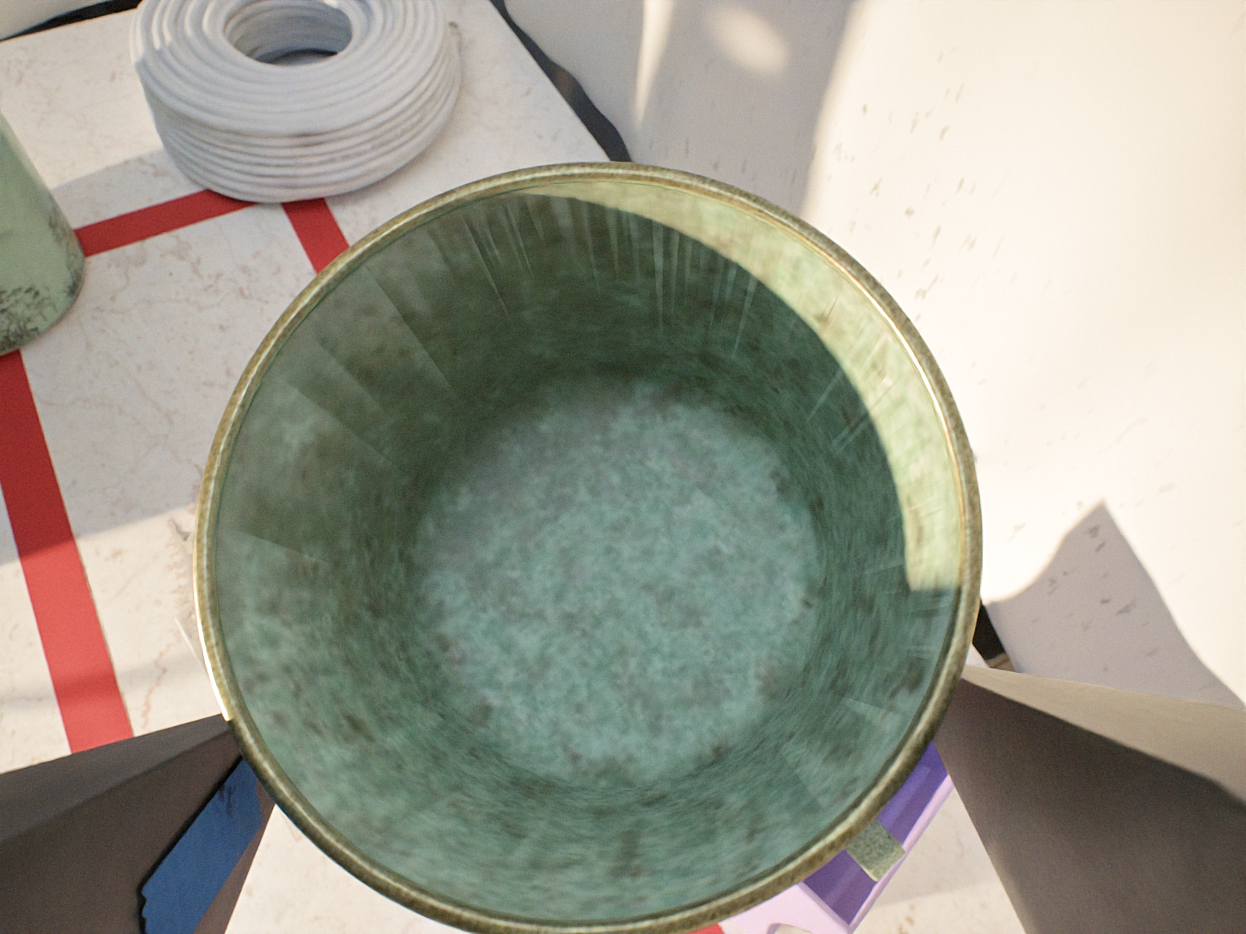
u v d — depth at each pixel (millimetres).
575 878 89
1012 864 82
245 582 95
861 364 99
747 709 127
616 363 135
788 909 253
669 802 112
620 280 115
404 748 107
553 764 126
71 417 400
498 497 139
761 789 100
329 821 84
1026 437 332
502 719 130
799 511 132
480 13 569
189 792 79
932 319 350
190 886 77
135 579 367
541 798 114
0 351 406
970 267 320
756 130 402
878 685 94
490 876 87
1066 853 72
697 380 134
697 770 122
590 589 134
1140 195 244
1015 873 82
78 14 854
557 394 140
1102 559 320
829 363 105
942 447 88
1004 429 336
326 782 89
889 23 294
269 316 438
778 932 324
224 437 93
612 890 86
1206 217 235
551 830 103
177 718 341
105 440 396
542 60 1173
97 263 444
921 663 86
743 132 407
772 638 130
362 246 97
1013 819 82
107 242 451
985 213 306
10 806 63
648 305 119
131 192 469
